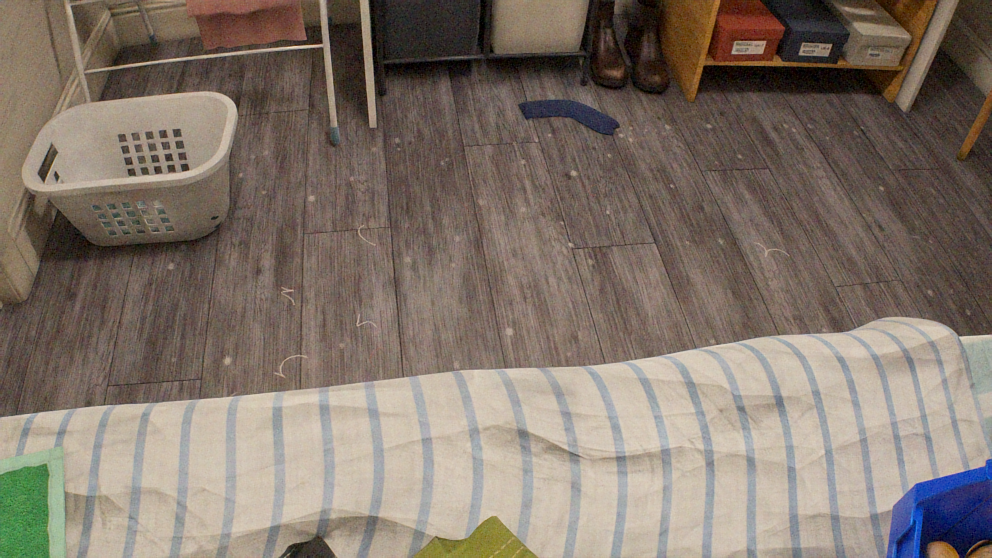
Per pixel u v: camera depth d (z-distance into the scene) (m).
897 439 0.347
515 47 1.926
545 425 0.341
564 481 0.327
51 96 1.628
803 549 0.309
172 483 0.316
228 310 1.457
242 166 1.742
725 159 1.844
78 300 1.452
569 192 1.729
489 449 0.335
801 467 0.337
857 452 0.342
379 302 1.490
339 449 0.334
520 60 2.088
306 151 1.786
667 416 0.350
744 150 1.874
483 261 1.575
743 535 0.314
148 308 1.449
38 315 1.420
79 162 1.570
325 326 1.444
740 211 1.719
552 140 1.852
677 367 0.366
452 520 0.314
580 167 1.789
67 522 0.298
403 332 1.445
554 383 0.356
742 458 0.339
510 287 1.532
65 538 0.293
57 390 1.307
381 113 1.895
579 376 0.360
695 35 1.894
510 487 0.323
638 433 0.344
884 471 0.335
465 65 2.057
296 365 1.382
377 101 1.929
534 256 1.591
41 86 1.569
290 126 1.848
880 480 0.332
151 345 1.391
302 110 1.893
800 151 1.890
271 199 1.670
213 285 1.497
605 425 0.344
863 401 0.360
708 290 1.552
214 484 0.318
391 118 1.882
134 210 1.457
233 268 1.530
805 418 0.354
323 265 1.547
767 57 1.921
